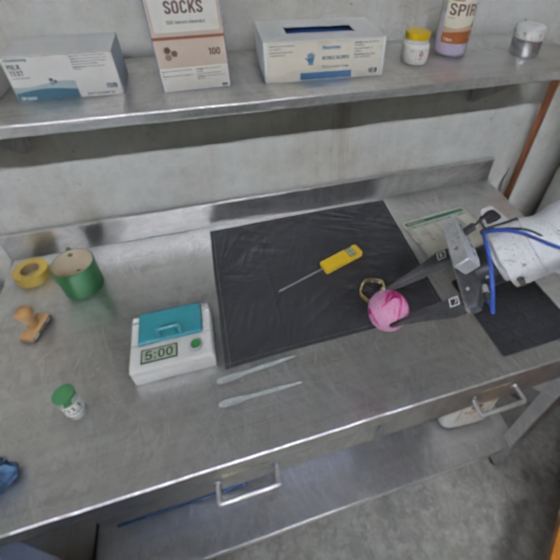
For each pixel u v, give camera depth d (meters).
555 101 1.174
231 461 0.657
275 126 0.954
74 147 0.844
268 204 1.085
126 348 0.802
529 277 0.552
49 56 0.584
